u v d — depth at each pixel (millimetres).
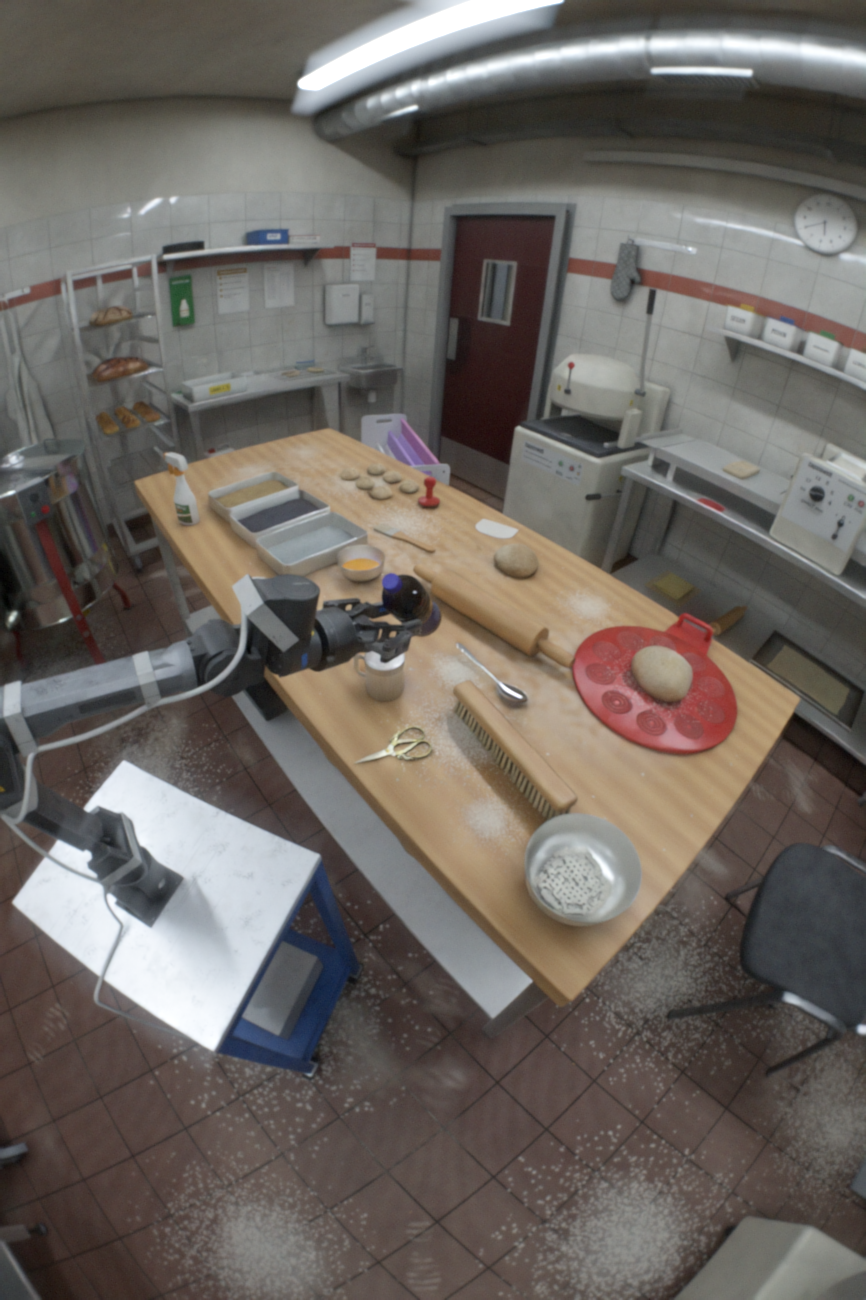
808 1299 356
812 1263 433
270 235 2340
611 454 2349
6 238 1443
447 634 1112
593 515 2507
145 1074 998
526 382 3055
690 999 1312
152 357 2534
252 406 3233
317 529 1395
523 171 2226
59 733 1826
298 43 1145
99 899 633
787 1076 1085
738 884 1617
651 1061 1171
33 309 1827
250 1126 957
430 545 1388
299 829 1679
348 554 1254
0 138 998
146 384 2512
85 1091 903
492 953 1228
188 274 2341
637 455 2472
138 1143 839
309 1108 1025
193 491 1583
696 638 1165
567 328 2655
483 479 3770
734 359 2049
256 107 1793
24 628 1684
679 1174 900
